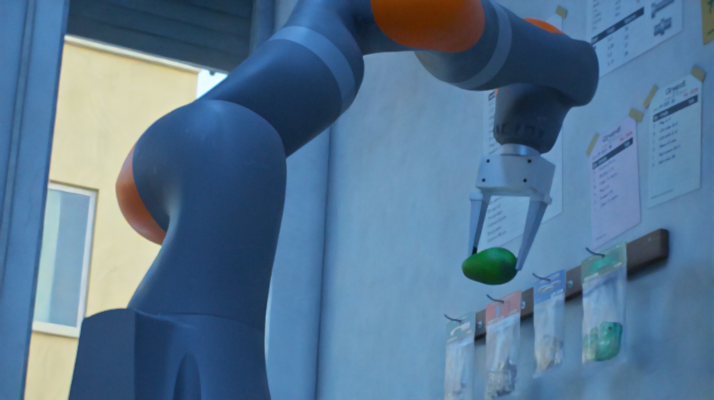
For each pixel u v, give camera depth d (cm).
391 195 396.7
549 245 330.1
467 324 339.7
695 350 282.7
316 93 222.3
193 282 201.8
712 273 282.5
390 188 397.8
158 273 203.4
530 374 327.4
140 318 196.2
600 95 323.8
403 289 382.2
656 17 311.5
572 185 326.7
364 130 417.0
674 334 288.7
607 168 316.6
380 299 391.6
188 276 202.0
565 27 340.1
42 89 403.8
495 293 345.2
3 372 381.1
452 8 235.3
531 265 334.7
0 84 399.5
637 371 296.3
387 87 409.8
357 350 397.4
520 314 331.3
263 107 222.0
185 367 198.0
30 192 395.5
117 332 196.8
